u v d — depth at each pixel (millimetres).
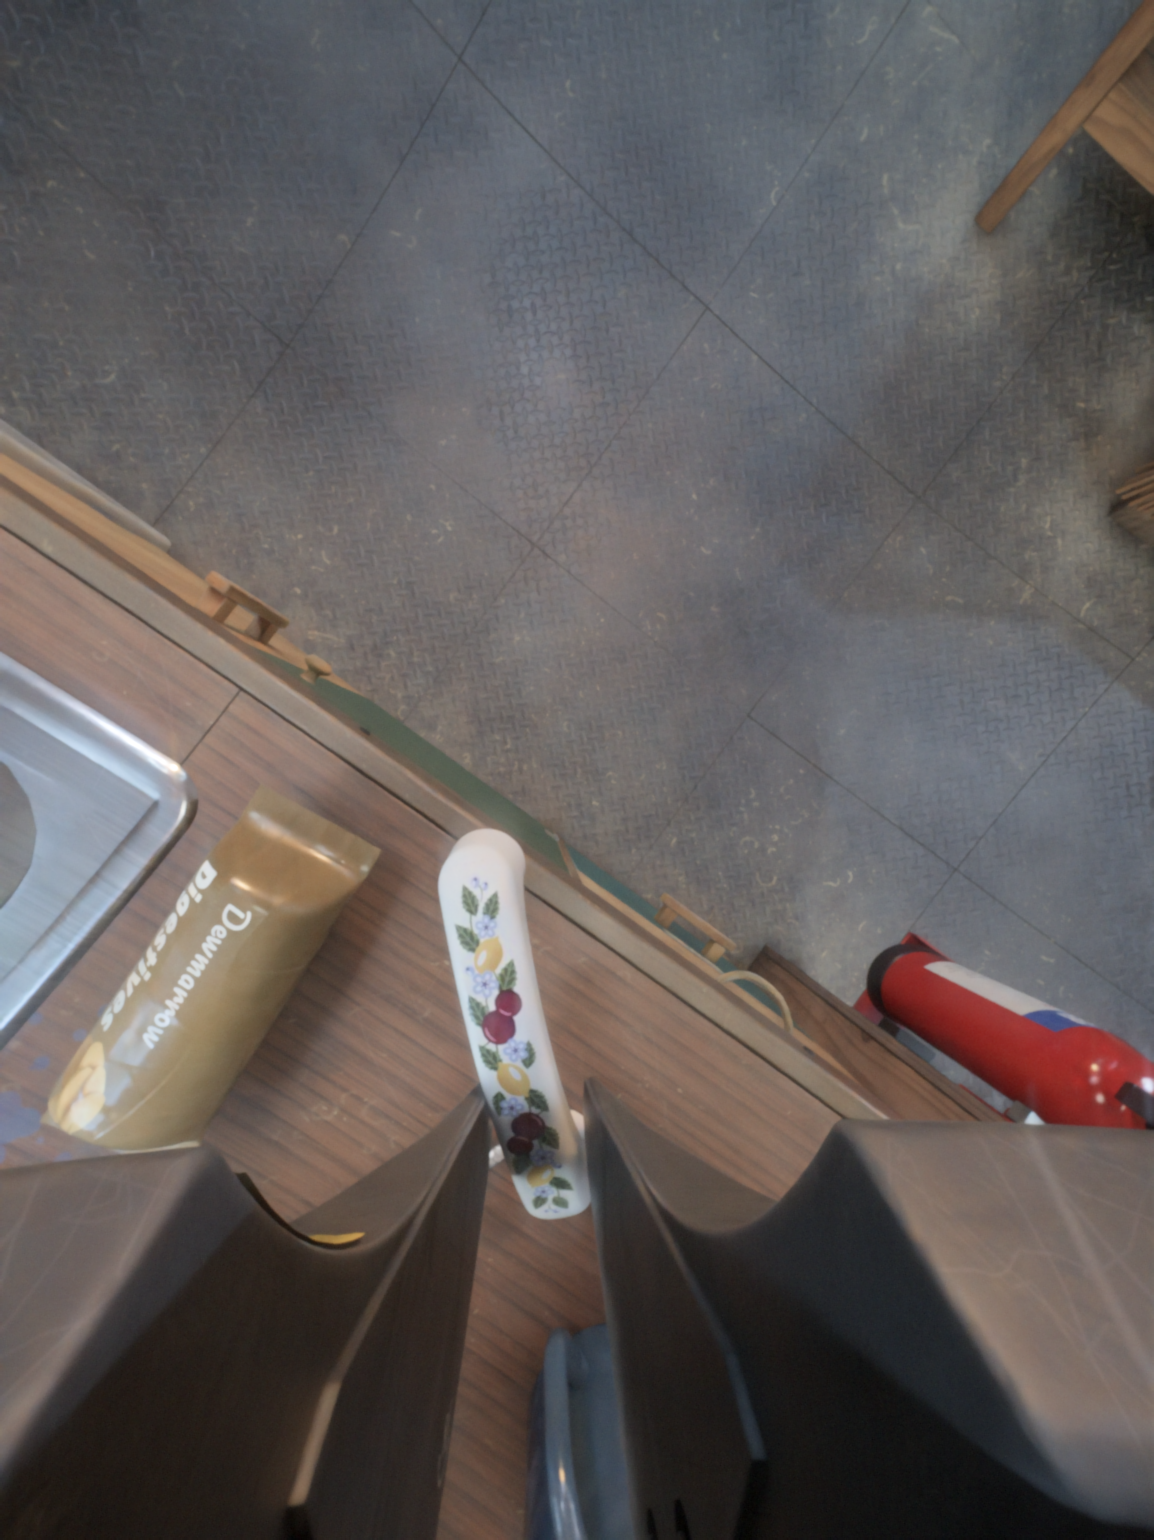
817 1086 277
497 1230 269
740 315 1145
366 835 256
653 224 1125
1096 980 1266
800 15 1129
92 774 244
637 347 1133
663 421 1143
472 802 641
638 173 1119
